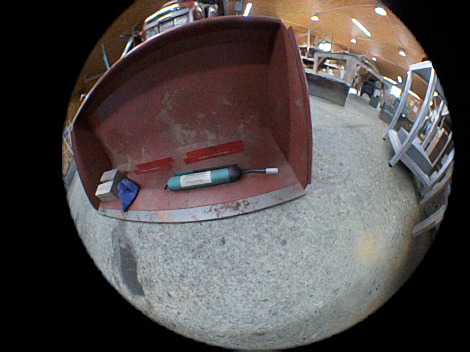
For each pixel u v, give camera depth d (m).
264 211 0.358
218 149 0.543
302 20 1.919
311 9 1.083
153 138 0.490
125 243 0.152
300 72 0.265
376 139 0.693
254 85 0.495
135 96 0.297
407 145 0.288
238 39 0.309
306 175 0.363
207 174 0.380
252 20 0.200
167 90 0.369
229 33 0.271
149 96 0.341
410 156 0.303
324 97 1.383
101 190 0.196
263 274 0.205
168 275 0.147
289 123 0.410
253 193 0.391
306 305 0.101
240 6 0.690
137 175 0.414
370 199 0.333
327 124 0.804
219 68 0.391
